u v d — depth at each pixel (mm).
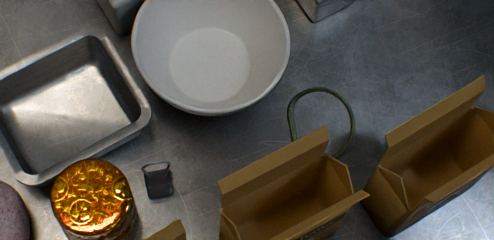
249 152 875
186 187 862
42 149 865
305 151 722
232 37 901
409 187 866
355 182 869
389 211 797
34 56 845
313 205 857
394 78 904
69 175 766
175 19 885
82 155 816
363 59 909
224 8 889
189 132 879
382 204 804
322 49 911
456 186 706
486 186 872
